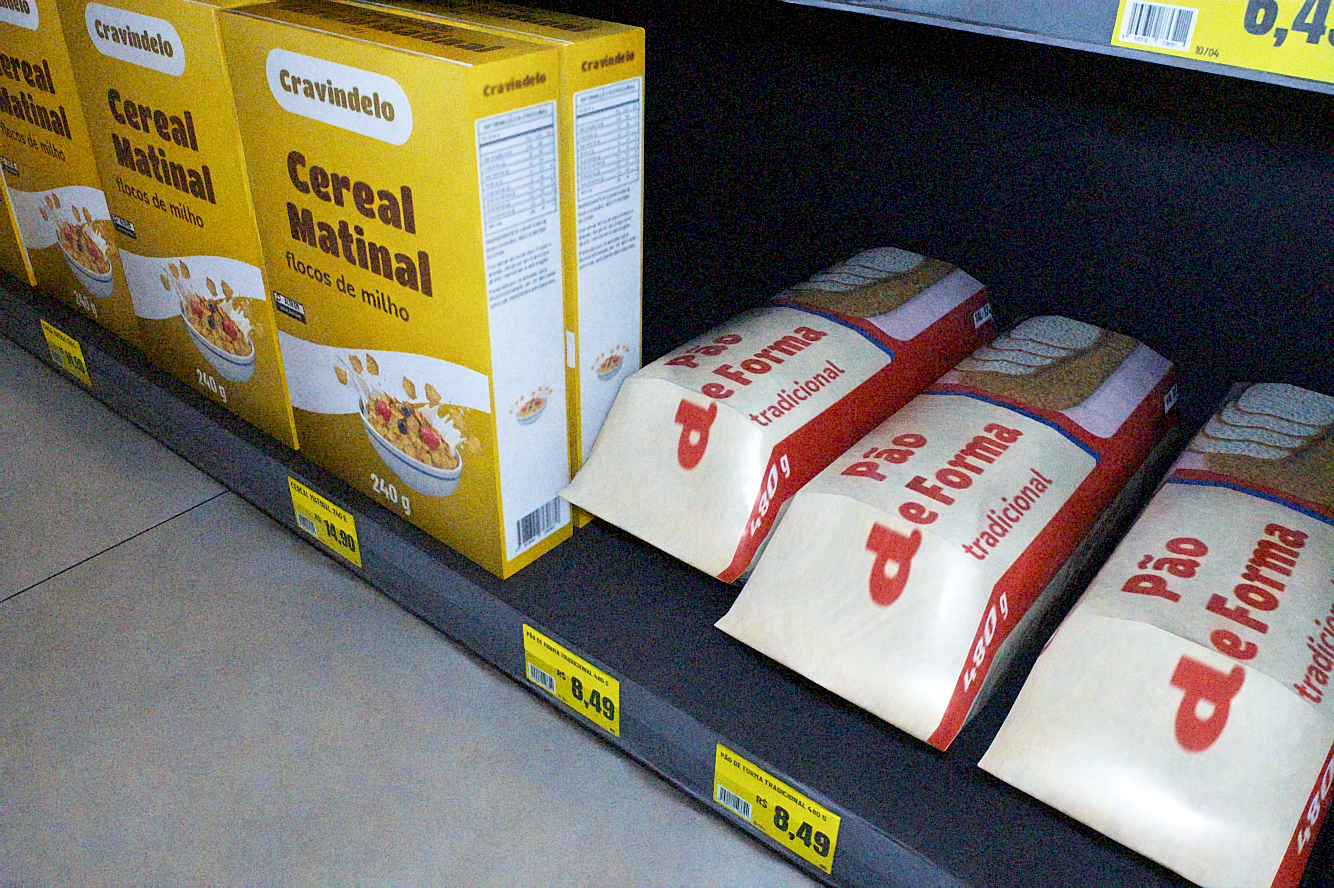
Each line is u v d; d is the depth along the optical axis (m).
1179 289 0.710
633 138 0.524
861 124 0.812
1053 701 0.406
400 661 0.698
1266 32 0.274
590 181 0.511
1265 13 0.272
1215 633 0.381
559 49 0.470
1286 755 0.362
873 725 0.488
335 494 0.634
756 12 0.829
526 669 0.561
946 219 0.800
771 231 0.908
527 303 0.505
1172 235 0.699
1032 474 0.474
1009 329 0.610
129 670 0.683
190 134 0.594
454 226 0.471
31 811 0.587
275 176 0.553
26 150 0.773
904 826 0.440
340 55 0.474
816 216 0.873
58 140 0.729
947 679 0.427
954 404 0.521
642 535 0.529
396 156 0.478
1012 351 0.573
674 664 0.519
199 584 0.758
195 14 0.540
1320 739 0.358
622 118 0.512
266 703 0.663
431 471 0.571
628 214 0.542
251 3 0.545
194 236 0.642
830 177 0.849
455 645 0.712
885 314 0.609
